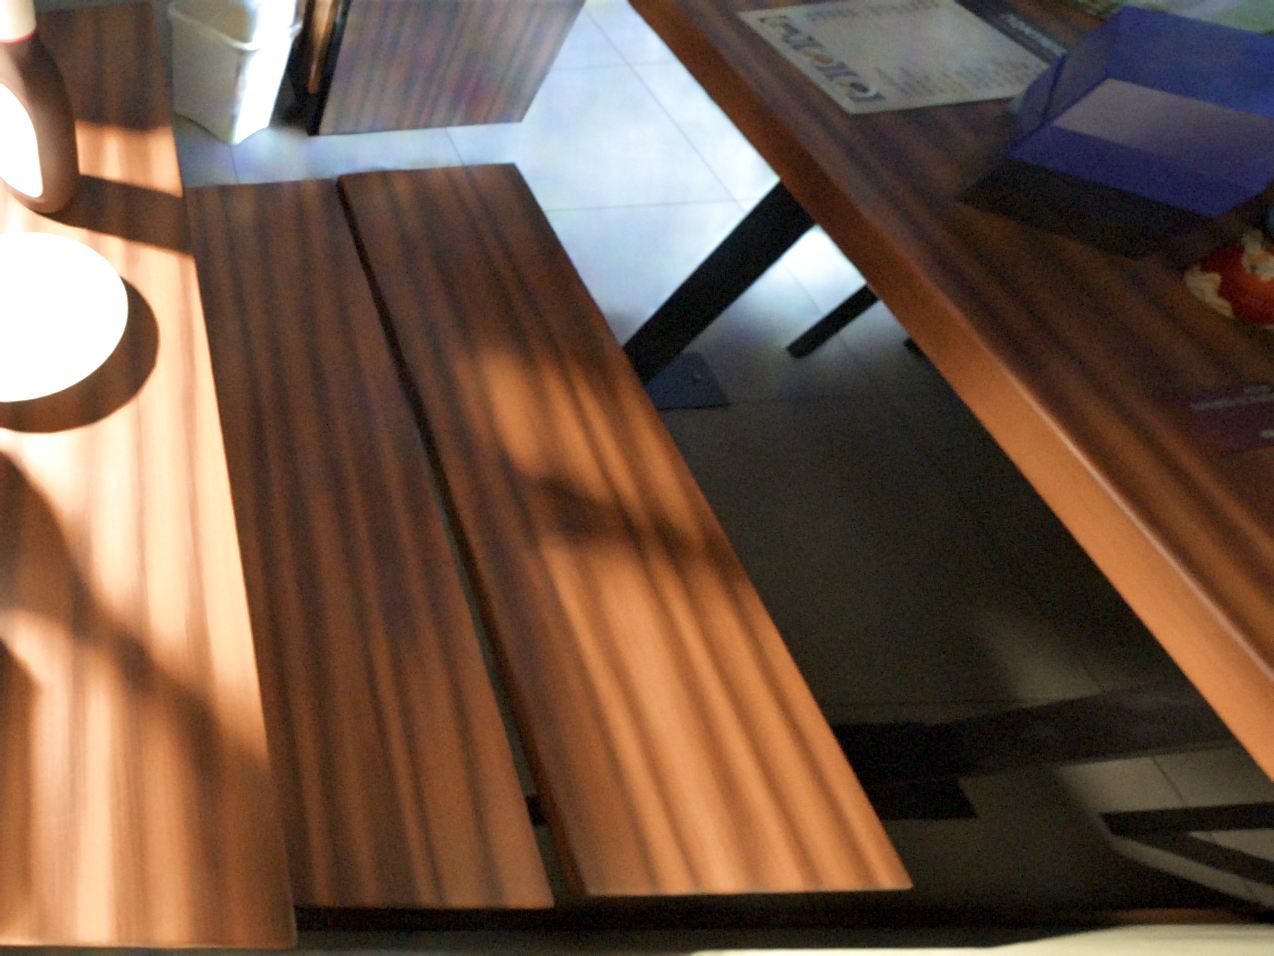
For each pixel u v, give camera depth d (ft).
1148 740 2.180
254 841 1.417
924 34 2.483
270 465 2.946
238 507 2.863
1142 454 1.614
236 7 5.385
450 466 2.854
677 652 2.393
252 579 2.701
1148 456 1.610
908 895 3.103
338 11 5.384
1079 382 1.727
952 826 3.215
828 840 2.068
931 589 3.769
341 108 6.047
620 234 5.334
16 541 1.823
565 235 5.386
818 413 4.388
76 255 2.244
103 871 1.419
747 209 5.334
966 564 3.815
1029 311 1.849
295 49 6.303
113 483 1.880
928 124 2.254
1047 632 3.591
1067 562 3.758
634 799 2.184
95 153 2.605
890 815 3.246
